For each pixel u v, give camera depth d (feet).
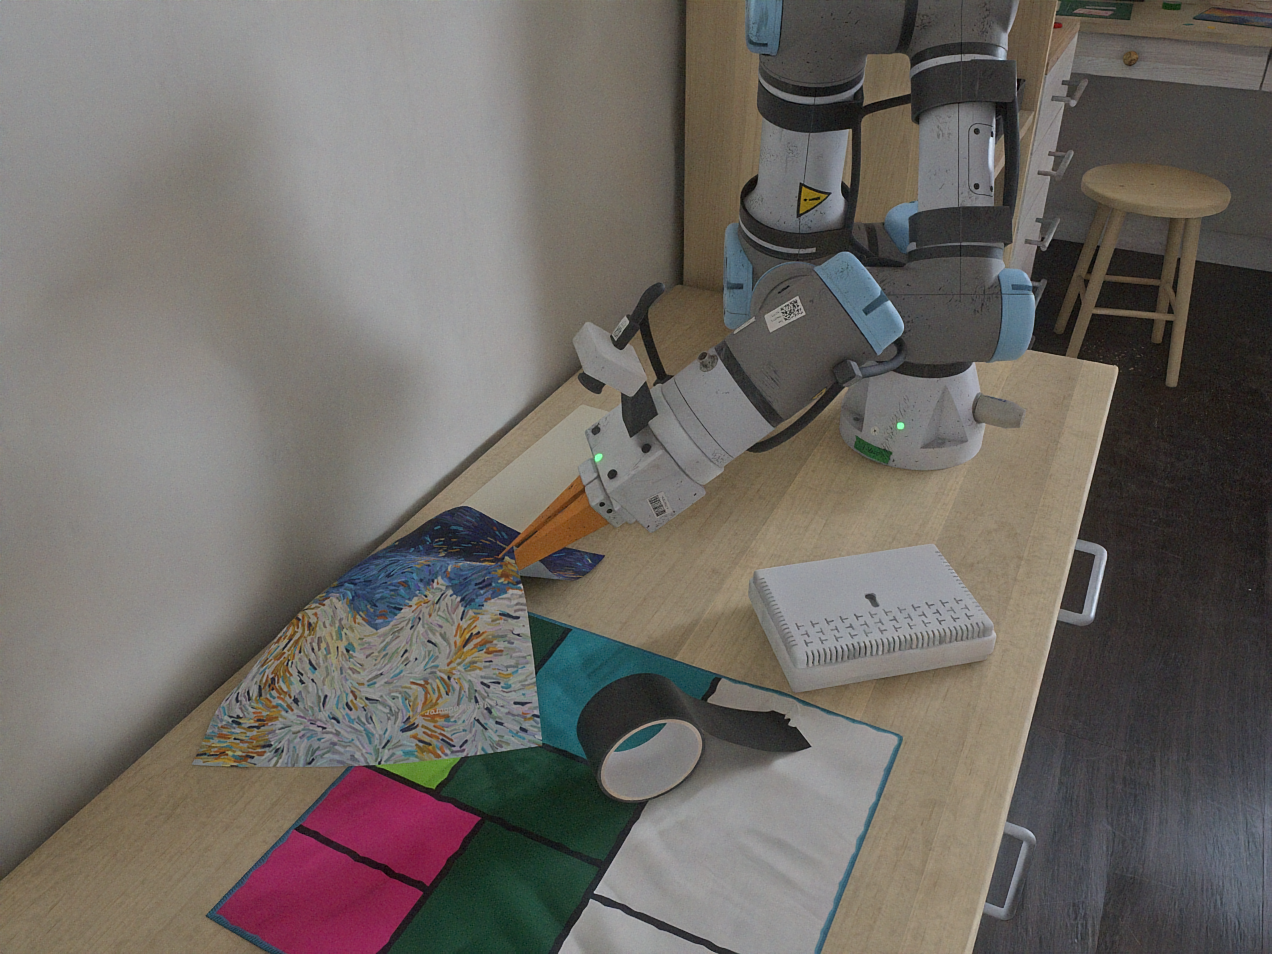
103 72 1.810
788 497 2.925
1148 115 10.103
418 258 2.733
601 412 3.325
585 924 1.843
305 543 2.593
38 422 1.857
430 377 2.906
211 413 2.219
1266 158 9.834
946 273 2.258
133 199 1.925
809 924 1.836
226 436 2.273
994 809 2.037
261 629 2.520
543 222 3.252
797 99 2.402
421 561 2.398
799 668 2.261
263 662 2.310
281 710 2.227
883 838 1.986
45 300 1.814
